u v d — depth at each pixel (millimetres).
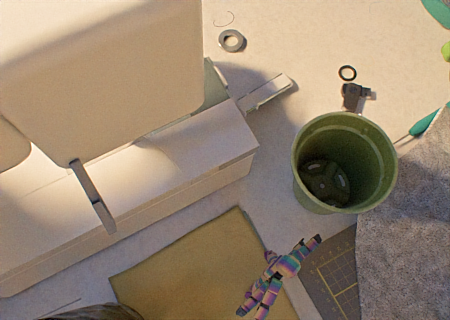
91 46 185
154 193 356
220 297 416
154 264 424
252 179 458
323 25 523
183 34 209
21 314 408
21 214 347
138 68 215
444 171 443
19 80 180
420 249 417
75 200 352
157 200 365
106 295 416
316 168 462
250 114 482
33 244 340
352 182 449
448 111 471
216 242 433
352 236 438
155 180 359
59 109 212
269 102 488
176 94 259
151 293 416
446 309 412
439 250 411
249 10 528
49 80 189
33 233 342
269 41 514
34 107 201
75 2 181
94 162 363
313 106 488
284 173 461
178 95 261
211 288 419
